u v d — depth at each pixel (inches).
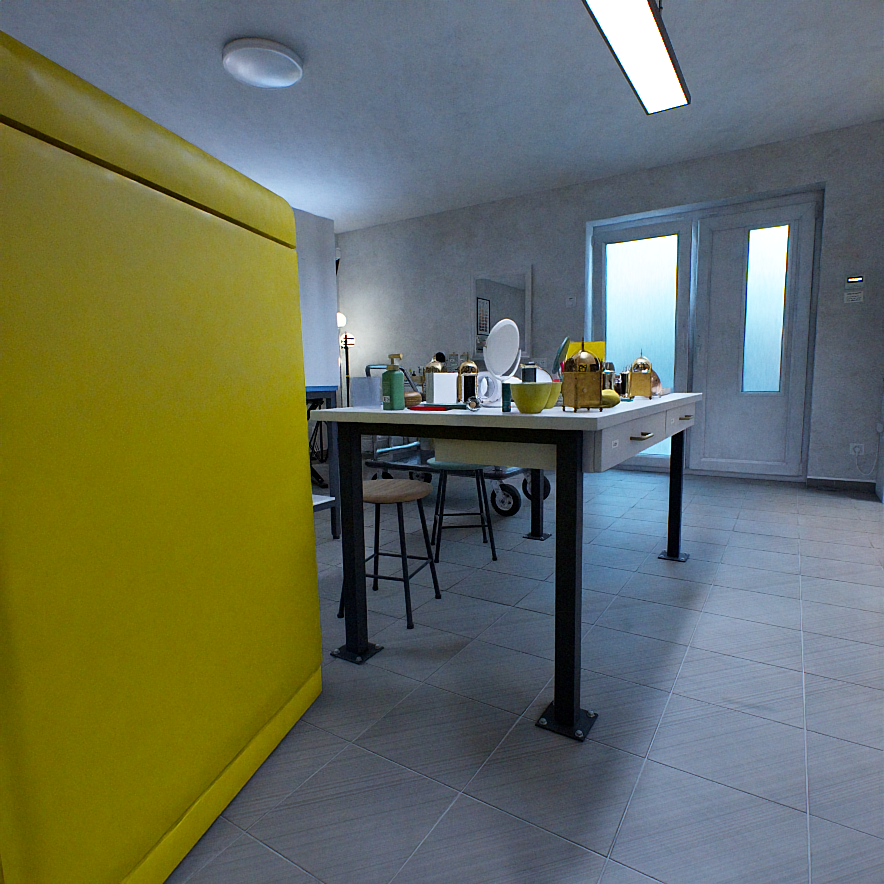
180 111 132.82
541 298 198.18
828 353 154.88
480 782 45.63
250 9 96.88
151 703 35.53
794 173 154.55
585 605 80.50
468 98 129.00
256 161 163.74
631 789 44.59
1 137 26.55
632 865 37.65
